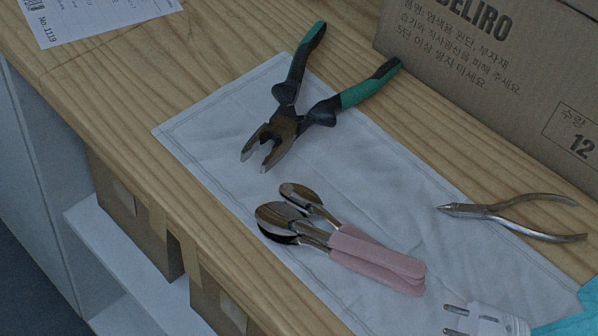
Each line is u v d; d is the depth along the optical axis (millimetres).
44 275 1460
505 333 474
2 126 938
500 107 614
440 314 515
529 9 539
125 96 620
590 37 515
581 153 580
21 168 990
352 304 513
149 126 601
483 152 621
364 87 630
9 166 1052
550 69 556
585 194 602
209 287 835
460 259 547
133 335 1285
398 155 607
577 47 528
